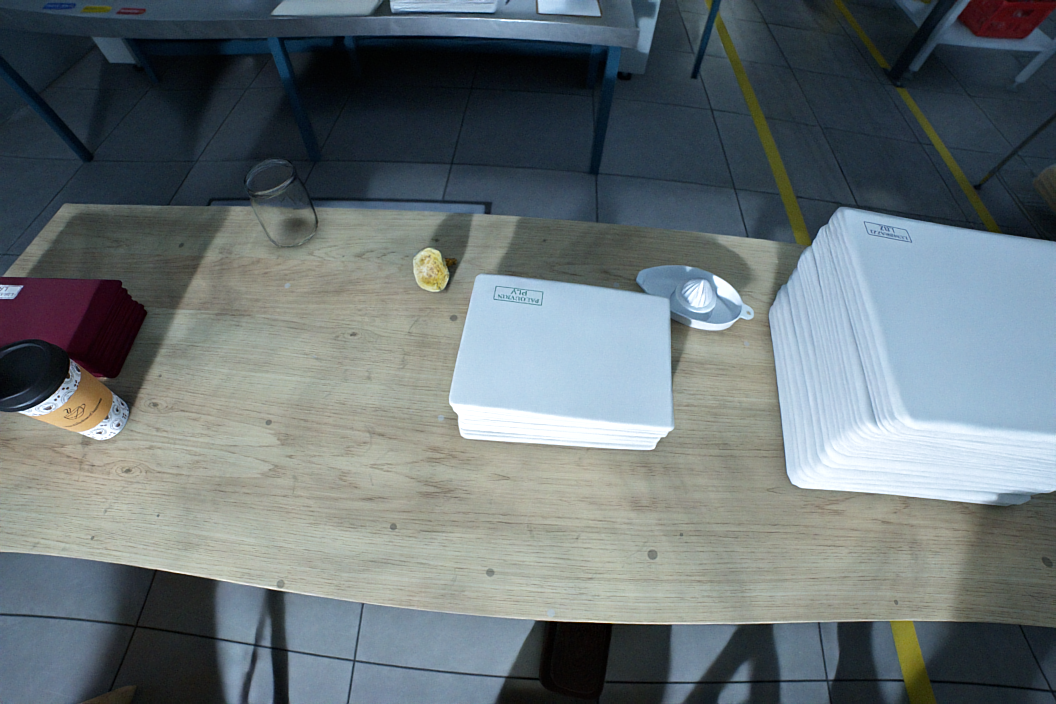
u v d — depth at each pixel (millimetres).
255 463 590
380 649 1120
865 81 2630
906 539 568
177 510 552
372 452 607
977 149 2343
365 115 2188
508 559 549
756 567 550
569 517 577
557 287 634
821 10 3135
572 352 586
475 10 1504
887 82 2648
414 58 2470
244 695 1043
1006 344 455
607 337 598
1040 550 564
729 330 722
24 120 2153
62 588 1133
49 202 1863
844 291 522
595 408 551
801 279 629
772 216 1948
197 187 1923
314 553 540
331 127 2138
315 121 2162
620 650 1144
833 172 2136
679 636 1163
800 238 1891
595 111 2255
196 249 766
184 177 1956
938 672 1119
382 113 2197
